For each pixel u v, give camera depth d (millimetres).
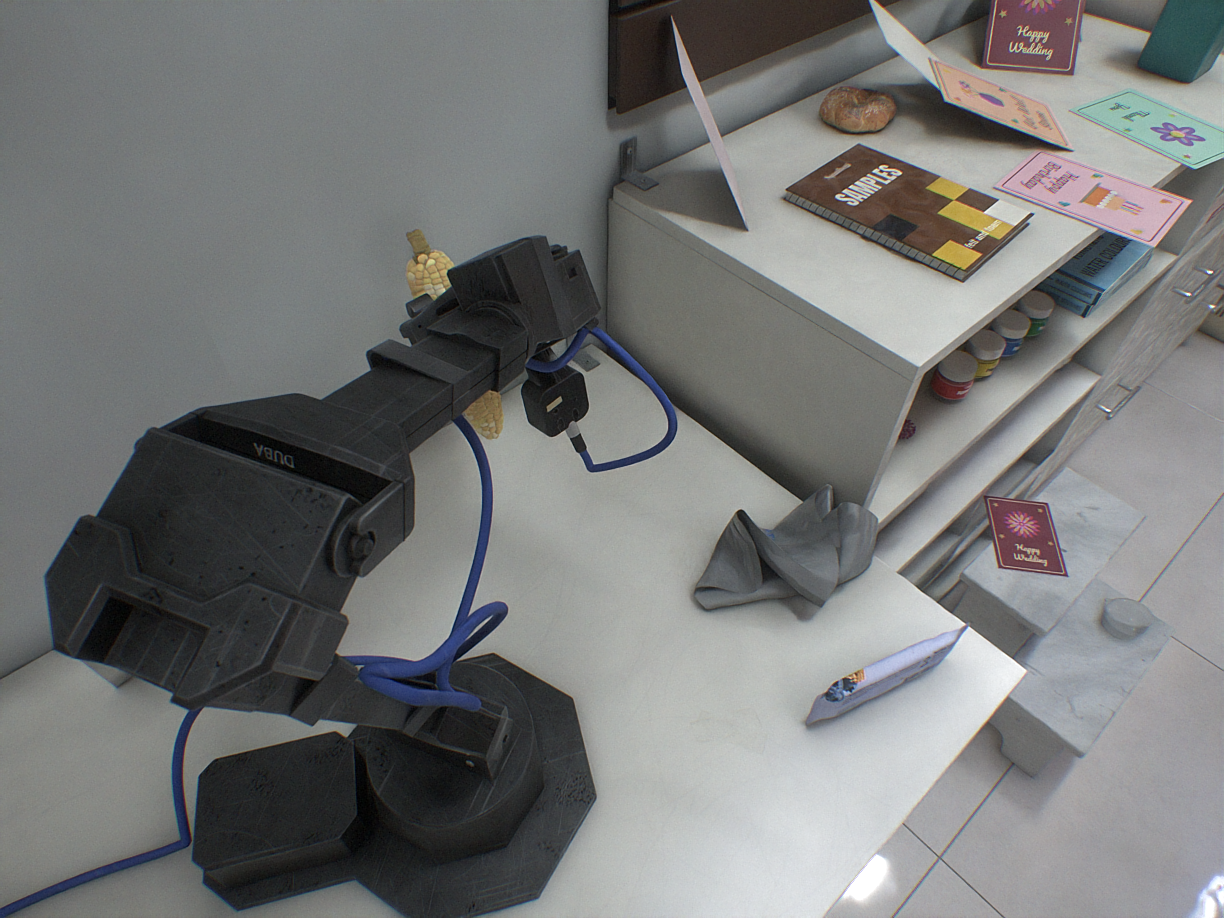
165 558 281
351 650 733
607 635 746
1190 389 2357
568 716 683
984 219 811
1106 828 1534
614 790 652
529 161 787
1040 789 1582
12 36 469
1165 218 837
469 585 500
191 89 548
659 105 865
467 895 591
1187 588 1897
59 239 546
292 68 585
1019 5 1079
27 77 484
